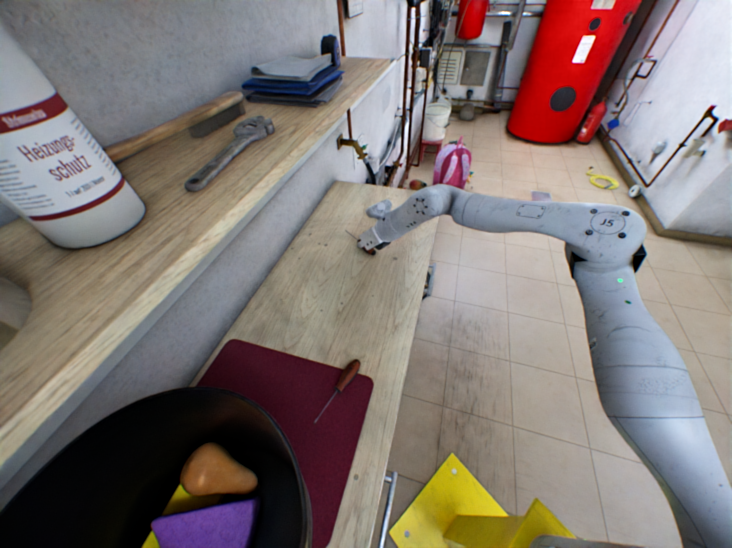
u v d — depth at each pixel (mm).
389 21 1436
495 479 1180
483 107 3883
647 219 2321
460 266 2008
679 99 2248
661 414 302
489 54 3484
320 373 599
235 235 622
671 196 2136
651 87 2618
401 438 1289
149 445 394
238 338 663
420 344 1604
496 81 4000
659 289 1833
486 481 1176
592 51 2614
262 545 420
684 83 2229
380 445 510
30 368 188
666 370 316
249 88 534
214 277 608
